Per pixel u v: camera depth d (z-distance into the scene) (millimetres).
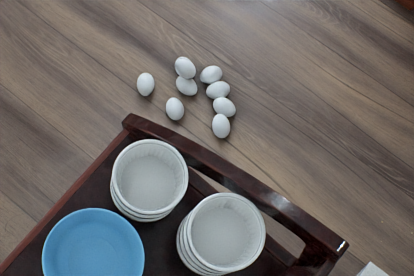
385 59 1742
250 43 1761
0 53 1761
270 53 1751
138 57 1752
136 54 1755
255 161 1654
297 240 1588
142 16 1792
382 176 1637
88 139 1678
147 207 892
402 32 1768
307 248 838
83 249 901
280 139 1672
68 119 1696
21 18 1795
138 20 1788
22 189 1637
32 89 1725
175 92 1717
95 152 1666
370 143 1666
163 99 1711
